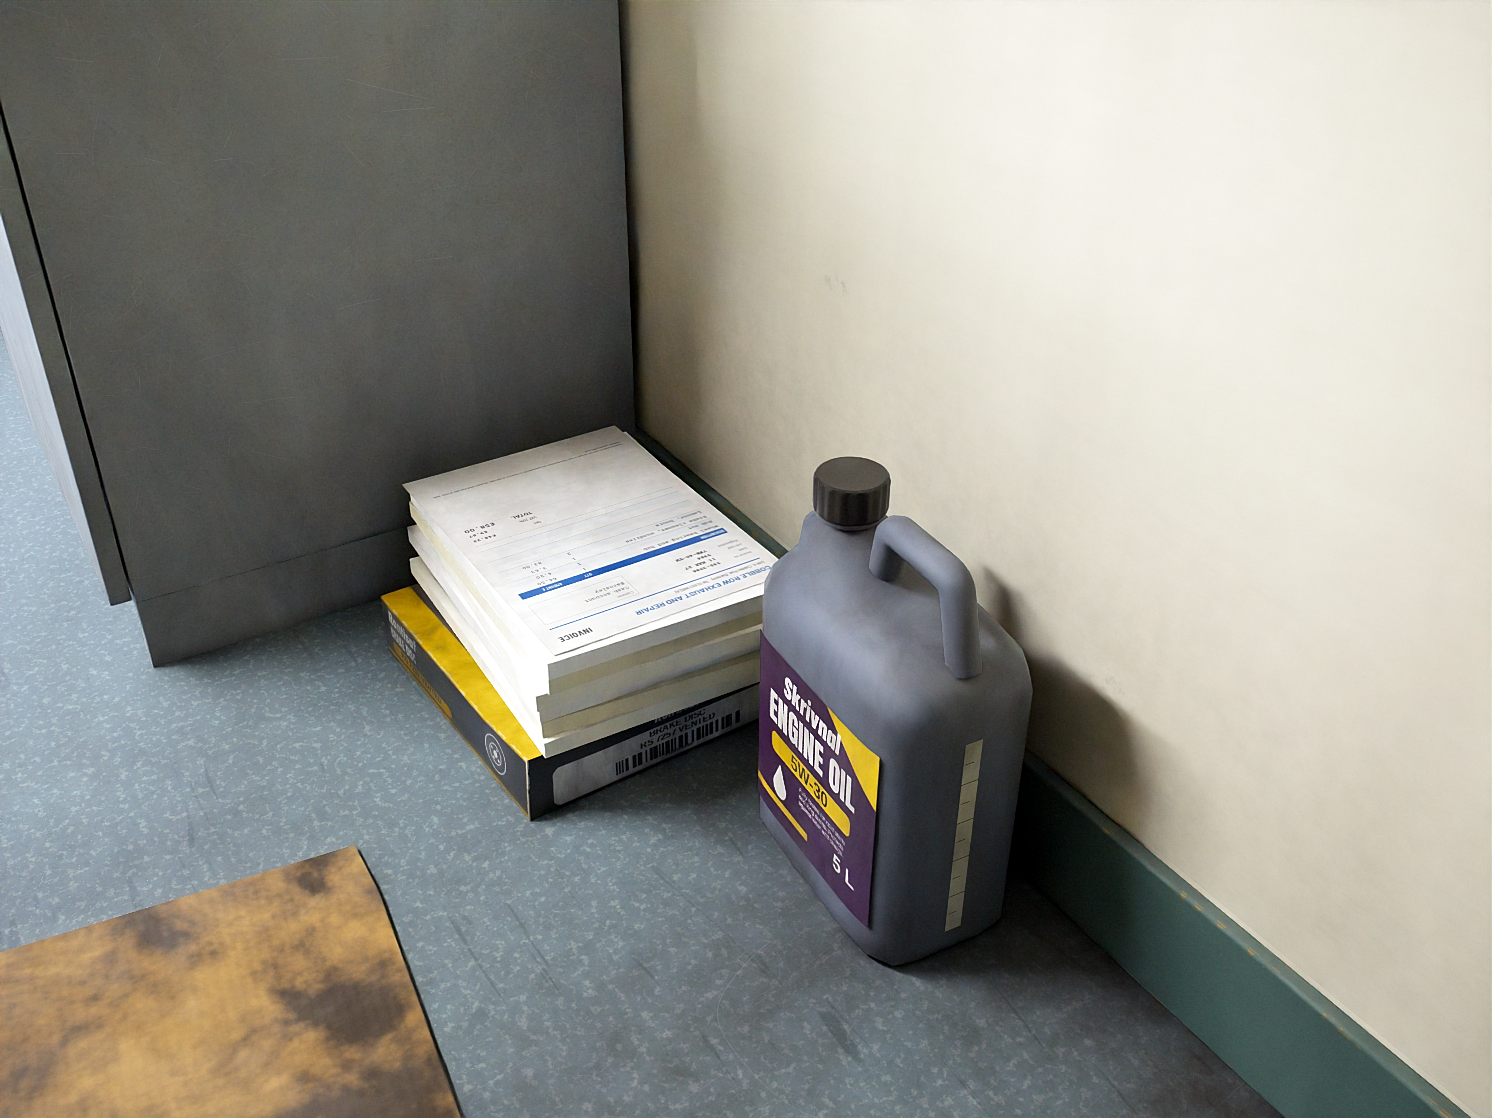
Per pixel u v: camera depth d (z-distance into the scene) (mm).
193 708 1221
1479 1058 757
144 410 1158
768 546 1258
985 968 984
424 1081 899
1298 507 757
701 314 1270
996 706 886
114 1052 916
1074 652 953
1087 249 837
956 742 885
